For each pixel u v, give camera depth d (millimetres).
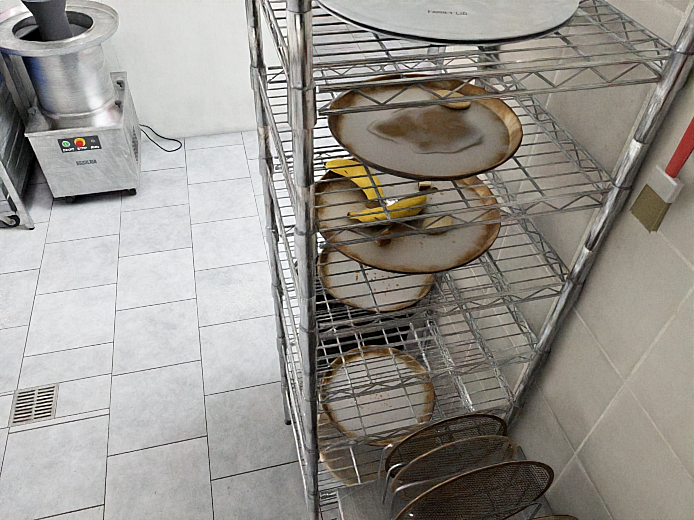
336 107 915
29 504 1738
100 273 2441
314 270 761
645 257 805
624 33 779
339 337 1641
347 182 1120
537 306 1122
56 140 2456
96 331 2219
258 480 1815
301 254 725
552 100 967
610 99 826
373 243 995
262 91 997
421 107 944
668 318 780
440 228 773
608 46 813
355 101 953
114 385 2048
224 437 1917
